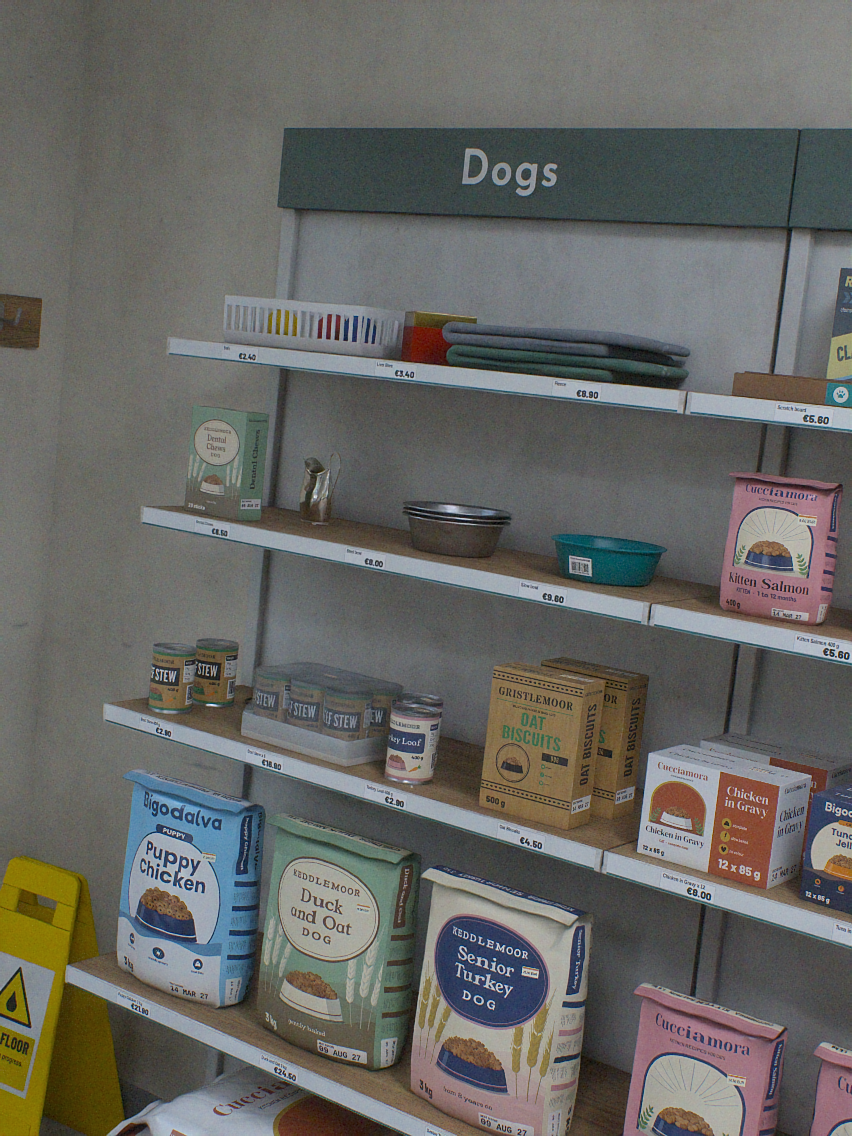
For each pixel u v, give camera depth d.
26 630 3.512
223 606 3.232
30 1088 3.123
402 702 2.612
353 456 2.975
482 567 2.488
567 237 2.692
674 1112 2.231
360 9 2.971
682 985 2.622
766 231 2.485
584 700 2.346
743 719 2.522
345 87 2.999
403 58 2.919
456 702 2.862
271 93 3.104
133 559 3.376
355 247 2.953
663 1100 2.243
